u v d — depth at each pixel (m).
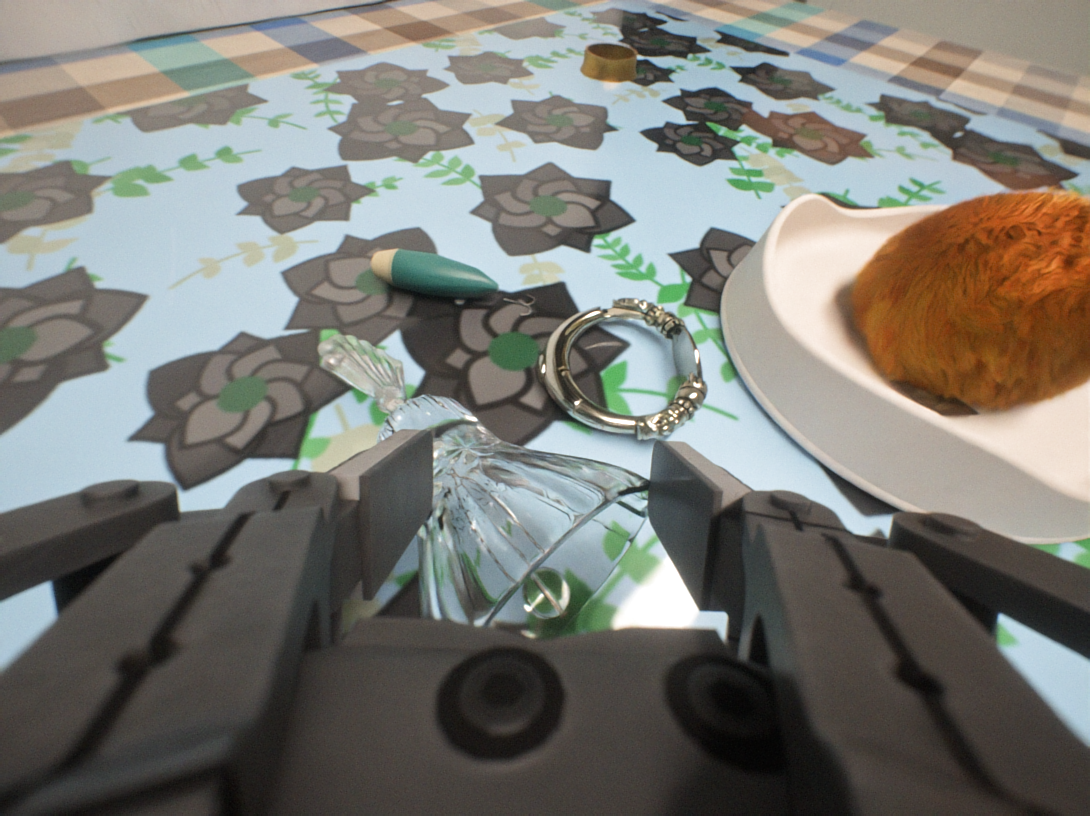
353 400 0.178
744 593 0.059
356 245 0.239
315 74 0.374
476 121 0.341
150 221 0.239
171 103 0.324
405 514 0.083
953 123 0.408
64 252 0.219
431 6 0.522
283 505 0.050
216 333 0.194
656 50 0.478
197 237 0.233
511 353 0.199
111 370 0.179
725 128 0.366
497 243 0.248
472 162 0.302
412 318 0.208
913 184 0.328
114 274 0.212
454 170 0.294
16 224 0.230
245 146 0.294
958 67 0.520
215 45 0.401
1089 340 0.146
